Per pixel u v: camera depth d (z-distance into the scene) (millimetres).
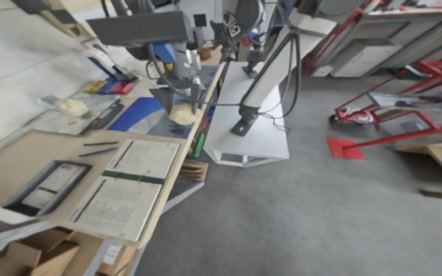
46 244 402
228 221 891
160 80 198
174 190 1047
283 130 412
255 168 1118
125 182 291
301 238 809
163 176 294
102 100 474
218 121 461
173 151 335
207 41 1255
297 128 1365
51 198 263
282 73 204
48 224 306
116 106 456
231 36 320
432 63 751
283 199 953
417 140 1181
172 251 812
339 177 1024
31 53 415
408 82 1730
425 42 1595
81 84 561
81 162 344
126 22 117
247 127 422
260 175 1077
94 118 420
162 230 884
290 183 1020
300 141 1260
